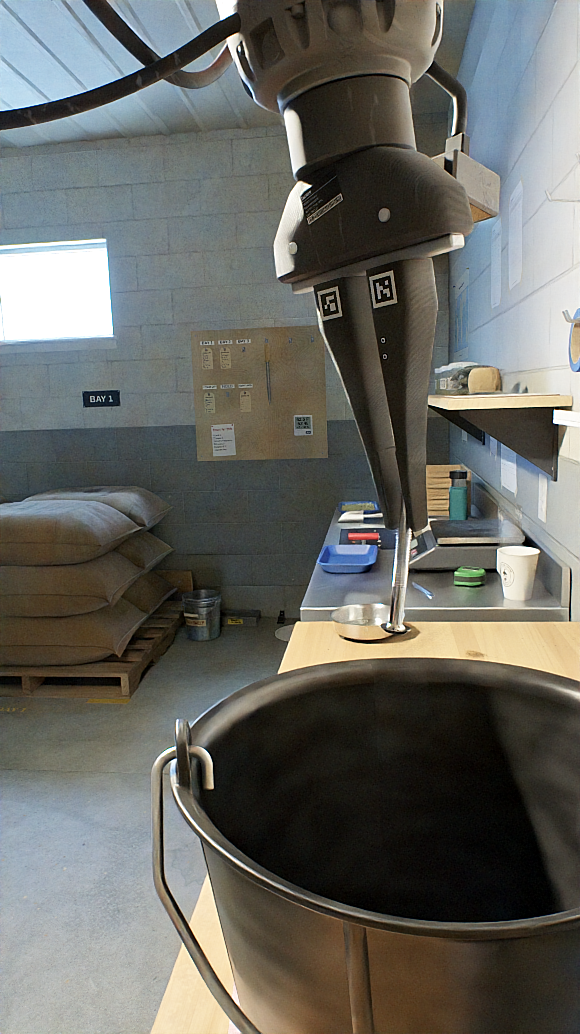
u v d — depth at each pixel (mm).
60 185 4350
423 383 360
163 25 2993
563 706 527
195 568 4632
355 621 1526
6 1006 1697
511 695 556
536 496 1949
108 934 1919
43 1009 1686
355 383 372
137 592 4126
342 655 1365
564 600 1606
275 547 4550
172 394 4472
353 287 364
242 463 4490
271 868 531
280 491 4490
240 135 4187
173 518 4597
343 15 301
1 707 3393
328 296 368
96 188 4328
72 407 4558
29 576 3438
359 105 321
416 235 317
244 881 357
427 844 584
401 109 330
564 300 1621
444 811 581
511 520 2203
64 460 4620
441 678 581
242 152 4200
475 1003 318
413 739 585
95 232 4370
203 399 4435
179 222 4304
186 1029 565
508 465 2347
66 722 3210
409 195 314
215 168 4232
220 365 4390
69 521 3414
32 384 4565
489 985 315
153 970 1792
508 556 1656
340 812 576
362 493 4433
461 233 325
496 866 563
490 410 1713
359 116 322
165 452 4535
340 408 4368
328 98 322
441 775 581
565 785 523
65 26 2970
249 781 519
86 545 3369
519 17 2046
